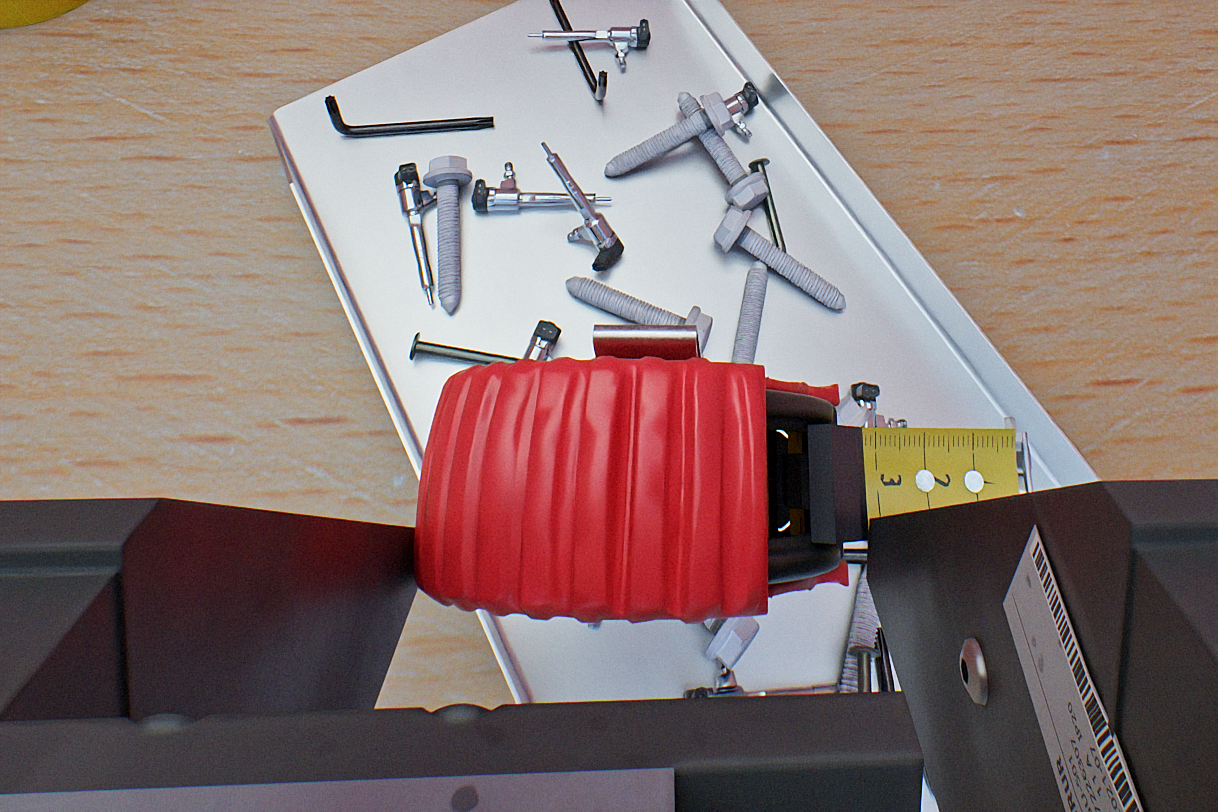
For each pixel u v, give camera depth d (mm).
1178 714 61
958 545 105
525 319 296
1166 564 66
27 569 62
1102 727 71
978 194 344
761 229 324
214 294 291
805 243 323
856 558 260
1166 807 63
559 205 321
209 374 277
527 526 120
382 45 353
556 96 347
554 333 280
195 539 73
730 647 236
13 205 301
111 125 321
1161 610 64
